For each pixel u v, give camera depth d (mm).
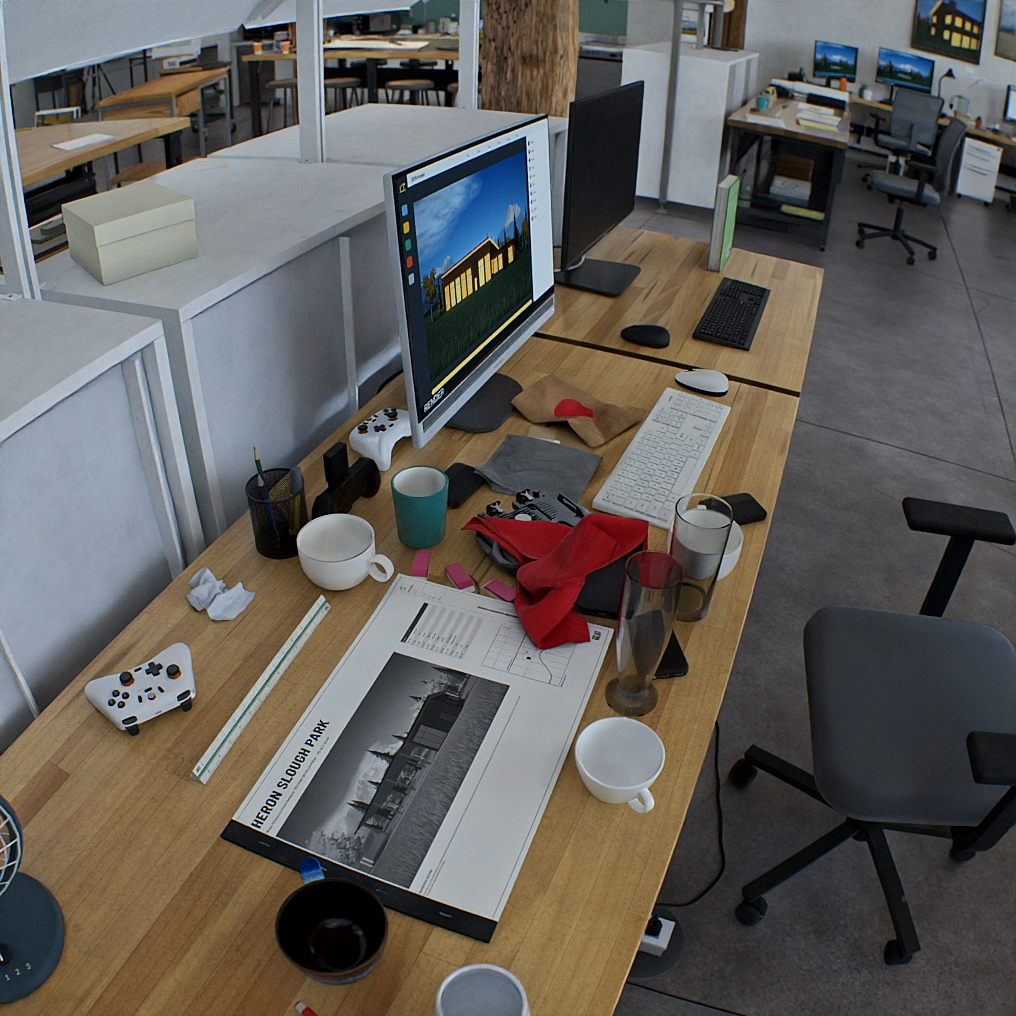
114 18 1194
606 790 828
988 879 1526
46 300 1162
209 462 1218
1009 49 6424
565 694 997
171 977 676
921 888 1529
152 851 790
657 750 872
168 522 1161
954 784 1181
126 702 900
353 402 1585
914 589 2324
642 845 831
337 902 735
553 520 1234
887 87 7281
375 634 1069
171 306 1068
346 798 865
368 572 1120
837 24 7115
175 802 844
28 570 943
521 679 1015
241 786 870
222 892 761
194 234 1208
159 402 1091
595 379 1657
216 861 790
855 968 1393
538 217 1543
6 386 888
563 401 1547
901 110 6050
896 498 2708
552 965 719
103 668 995
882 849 1485
